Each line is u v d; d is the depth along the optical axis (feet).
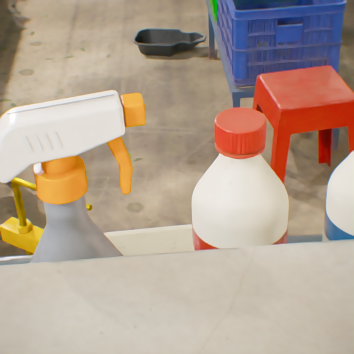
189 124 10.226
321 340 1.090
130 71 11.798
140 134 10.056
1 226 6.491
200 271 1.233
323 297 1.167
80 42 12.906
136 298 1.185
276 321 1.127
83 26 13.538
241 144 1.432
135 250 3.325
